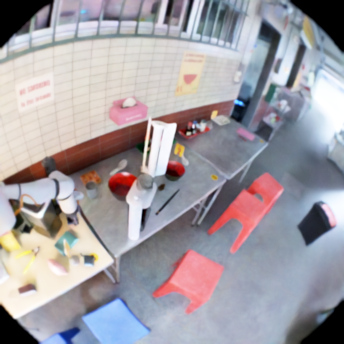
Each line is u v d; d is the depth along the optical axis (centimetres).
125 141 134.2
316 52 469.4
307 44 313.6
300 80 462.5
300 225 200.8
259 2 112.9
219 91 178.3
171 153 143.0
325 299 129.0
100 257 80.3
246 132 193.0
